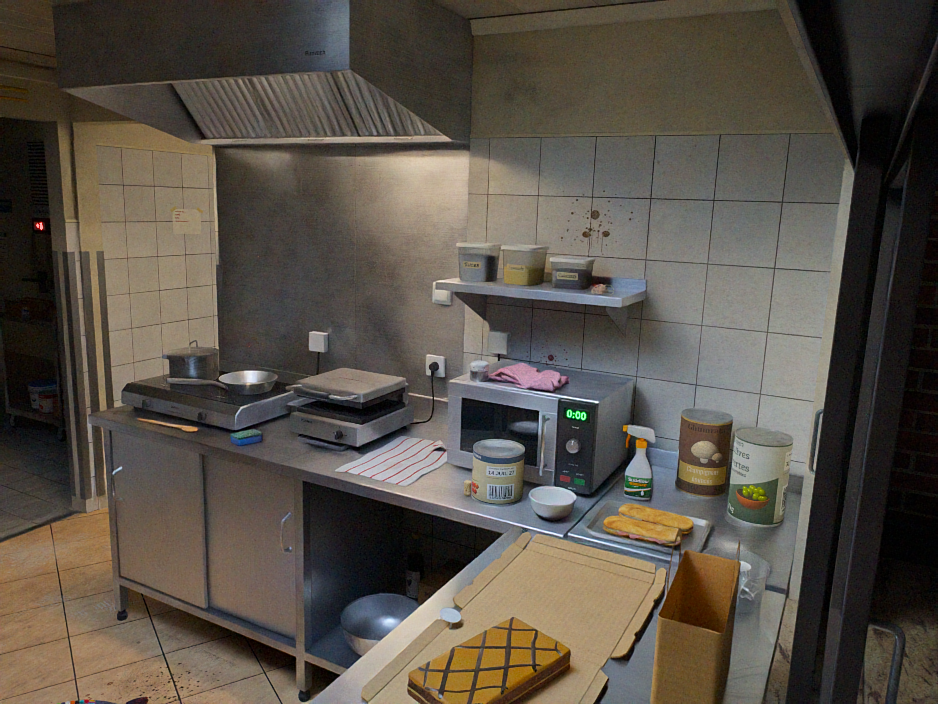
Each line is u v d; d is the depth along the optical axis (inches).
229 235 130.64
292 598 102.05
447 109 98.73
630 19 91.59
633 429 86.21
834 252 60.16
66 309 152.42
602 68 94.81
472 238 107.55
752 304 90.46
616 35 93.32
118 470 114.05
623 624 60.90
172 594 113.36
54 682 105.25
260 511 102.39
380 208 114.39
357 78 102.15
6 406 213.67
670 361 96.42
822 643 59.39
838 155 83.55
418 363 115.54
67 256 149.40
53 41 126.49
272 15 83.65
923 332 78.70
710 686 45.80
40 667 108.45
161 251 169.11
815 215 85.61
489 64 102.16
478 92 103.61
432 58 94.00
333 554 104.21
